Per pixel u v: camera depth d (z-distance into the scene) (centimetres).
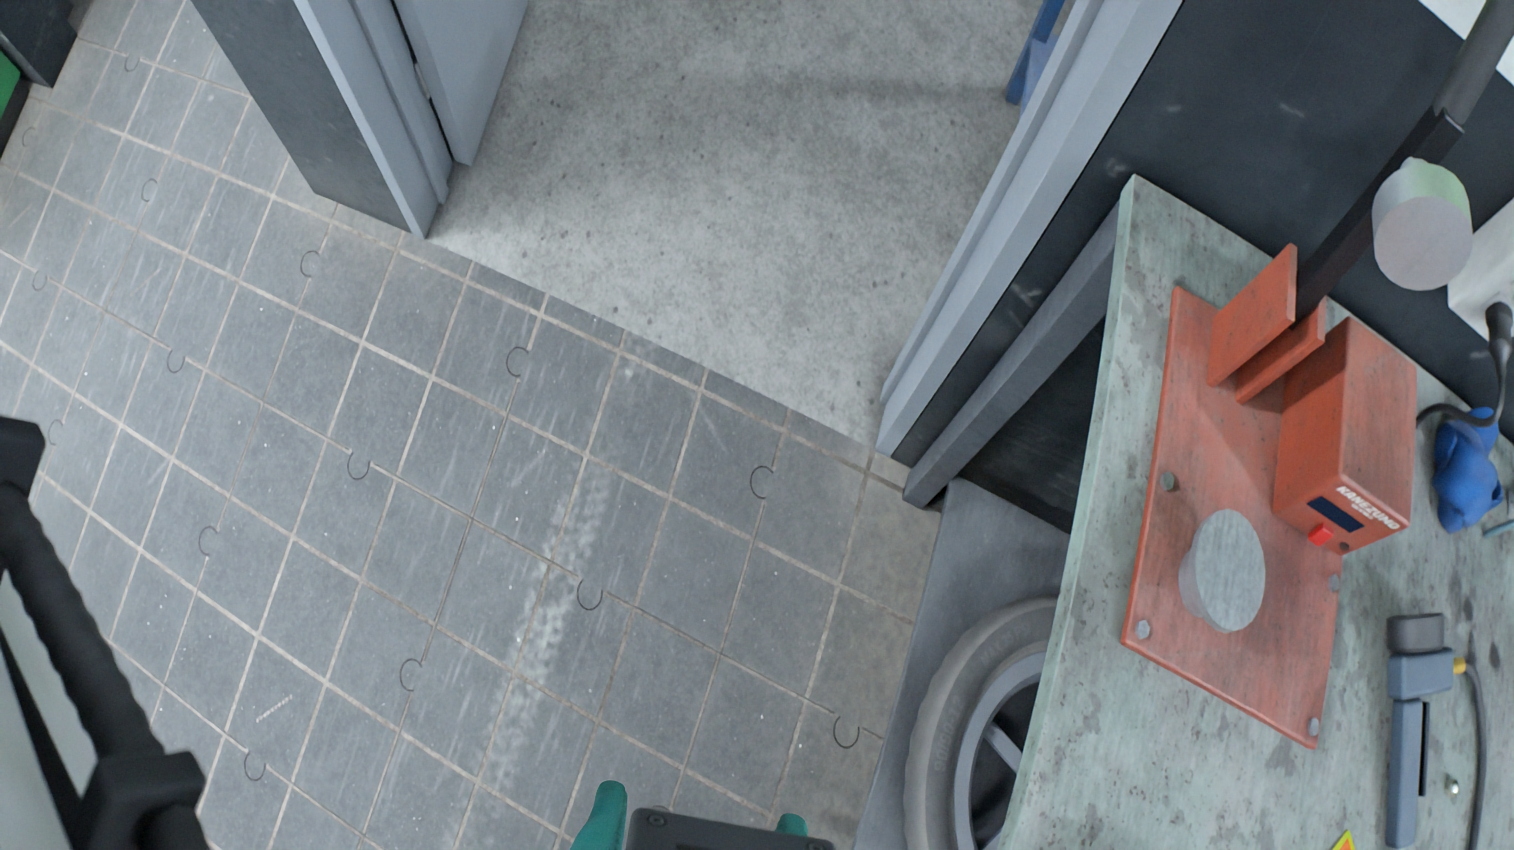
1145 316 59.7
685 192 163.6
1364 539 45.7
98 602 175.1
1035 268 81.8
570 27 177.5
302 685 160.7
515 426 161.7
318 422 171.4
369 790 153.5
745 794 138.4
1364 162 43.6
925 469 128.1
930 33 158.4
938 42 157.6
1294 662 49.6
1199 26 47.6
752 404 152.1
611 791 20.7
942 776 107.7
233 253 185.1
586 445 157.8
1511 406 43.7
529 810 146.3
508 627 154.1
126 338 187.6
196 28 203.1
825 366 150.2
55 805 8.5
